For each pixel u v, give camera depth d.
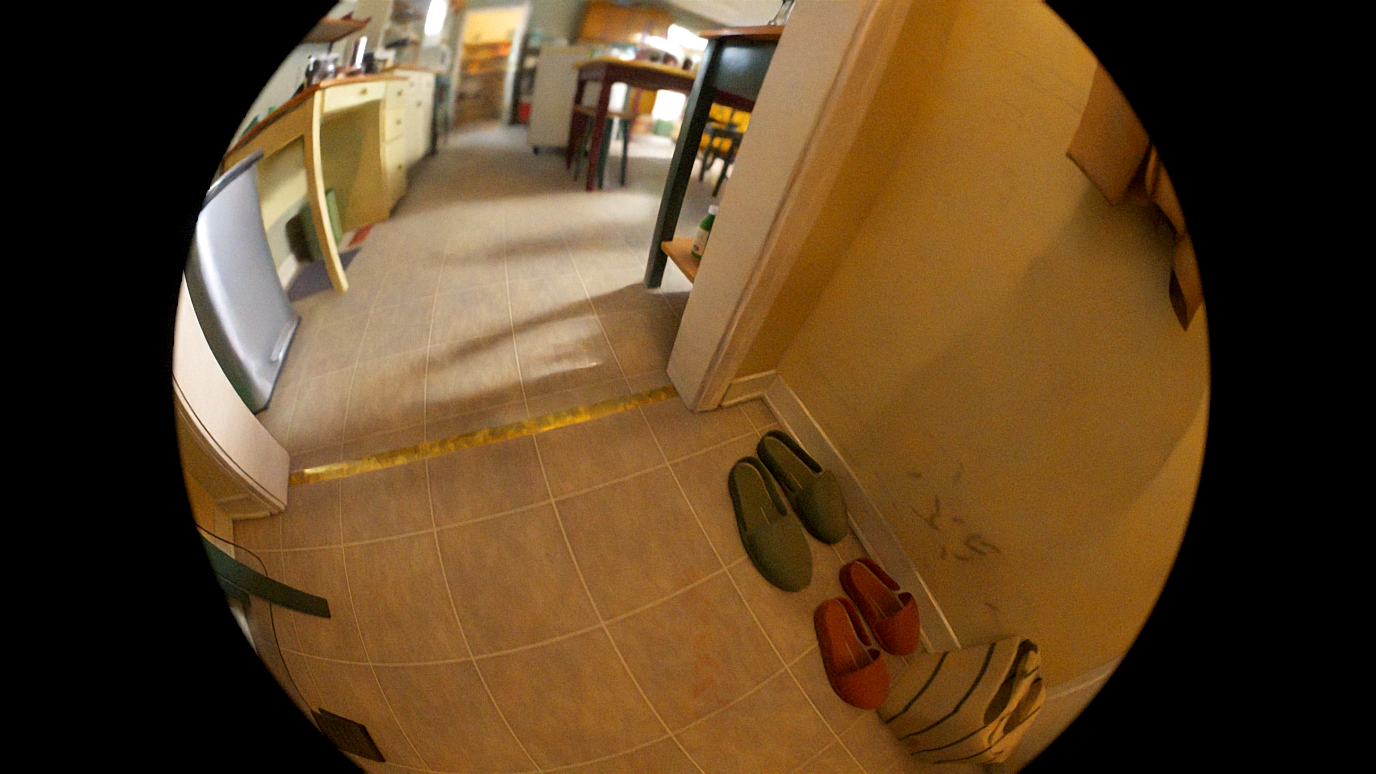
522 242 1.001
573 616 0.375
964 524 0.384
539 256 0.962
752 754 0.246
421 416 0.501
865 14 0.153
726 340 0.547
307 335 0.468
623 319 0.850
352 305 0.597
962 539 0.385
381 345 0.561
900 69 0.228
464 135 2.481
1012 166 0.215
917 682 0.306
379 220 0.920
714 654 0.381
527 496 0.483
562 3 2.017
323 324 0.515
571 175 1.655
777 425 0.741
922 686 0.285
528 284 0.851
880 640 0.409
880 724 0.275
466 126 3.080
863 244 0.483
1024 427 0.292
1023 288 0.266
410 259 0.796
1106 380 0.161
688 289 1.034
